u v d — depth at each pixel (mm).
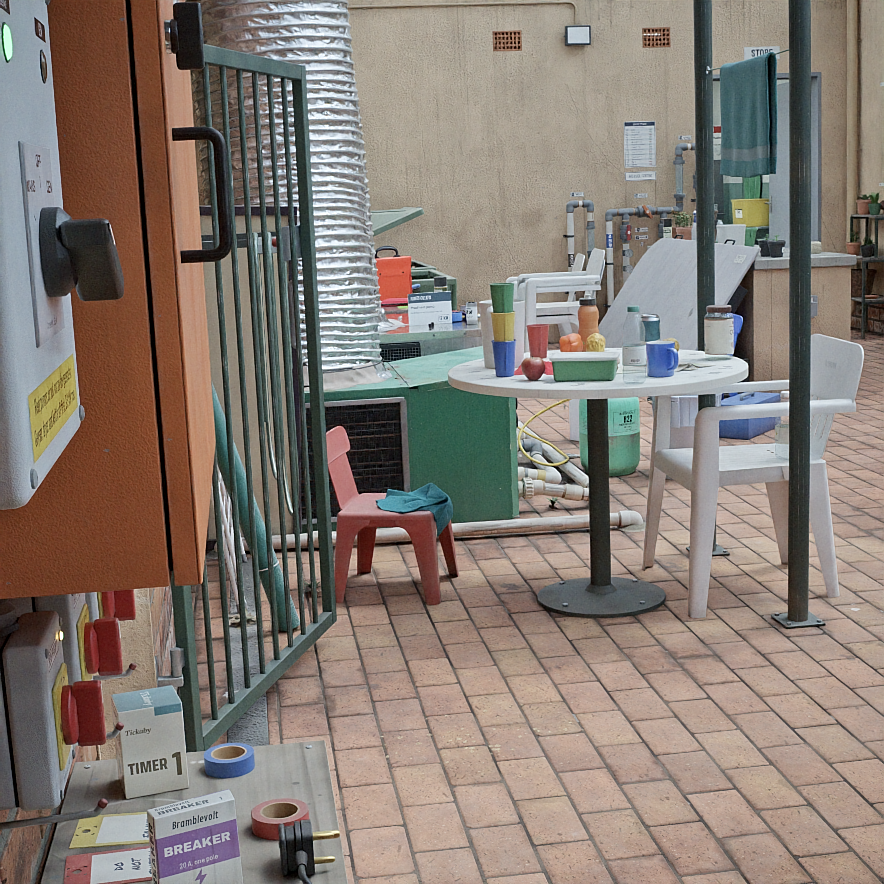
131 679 2923
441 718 3389
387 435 5152
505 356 3987
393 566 4771
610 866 2616
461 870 2626
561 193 10952
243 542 4991
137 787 1550
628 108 10911
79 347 983
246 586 4600
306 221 3751
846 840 2674
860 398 7851
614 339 9388
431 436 5174
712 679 3570
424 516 4288
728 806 2845
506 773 3054
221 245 1028
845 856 2610
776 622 4002
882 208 10550
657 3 10798
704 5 4418
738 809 2829
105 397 992
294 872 1366
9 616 1079
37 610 1213
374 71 10577
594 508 4226
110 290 834
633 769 3045
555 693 3522
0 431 691
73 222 772
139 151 973
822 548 4188
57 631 1124
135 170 967
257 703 3538
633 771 3035
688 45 10891
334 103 5216
